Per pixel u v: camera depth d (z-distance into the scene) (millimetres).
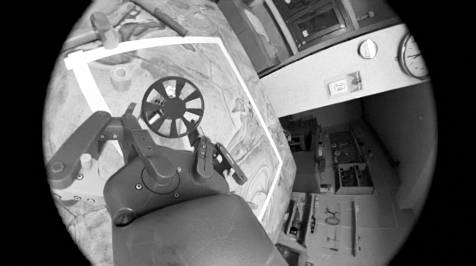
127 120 65
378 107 1544
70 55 94
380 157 1462
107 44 145
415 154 556
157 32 256
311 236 1253
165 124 264
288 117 3661
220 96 426
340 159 2036
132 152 63
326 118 3110
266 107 708
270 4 737
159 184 51
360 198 1243
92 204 115
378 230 757
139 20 209
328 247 1000
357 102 2362
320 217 1417
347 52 476
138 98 219
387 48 324
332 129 2968
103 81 158
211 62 417
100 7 118
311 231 1268
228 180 103
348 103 2522
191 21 360
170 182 56
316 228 1312
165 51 277
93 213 112
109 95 169
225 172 110
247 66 627
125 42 189
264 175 564
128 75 170
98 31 118
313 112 3243
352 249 801
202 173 69
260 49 716
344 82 569
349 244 873
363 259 629
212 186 76
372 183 1150
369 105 1954
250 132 532
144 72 231
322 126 3315
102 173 144
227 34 537
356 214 1026
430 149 360
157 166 51
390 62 350
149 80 241
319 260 924
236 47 579
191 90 335
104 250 100
